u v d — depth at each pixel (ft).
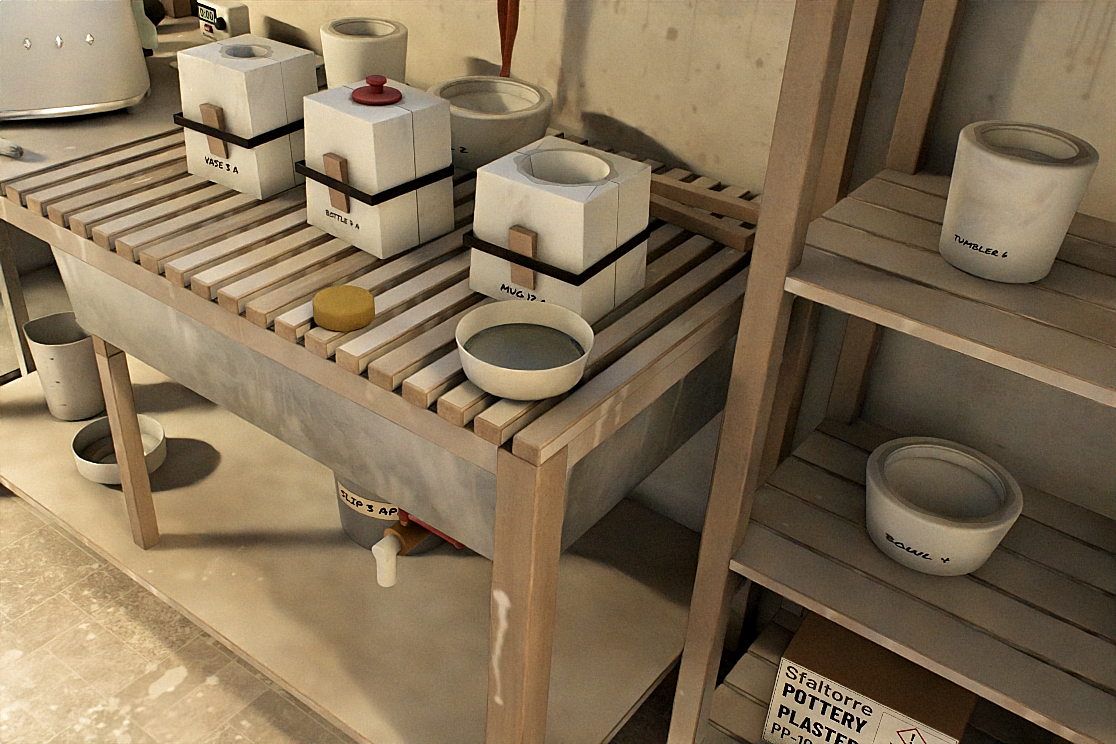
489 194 3.760
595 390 3.490
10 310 6.976
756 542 4.299
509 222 3.763
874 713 4.572
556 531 3.516
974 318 3.360
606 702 4.984
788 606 5.722
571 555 5.810
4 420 6.528
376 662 5.106
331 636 5.227
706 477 5.959
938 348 4.811
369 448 3.972
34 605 6.071
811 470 4.721
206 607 5.339
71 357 6.306
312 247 4.297
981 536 4.020
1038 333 3.303
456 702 4.934
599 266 3.734
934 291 3.501
